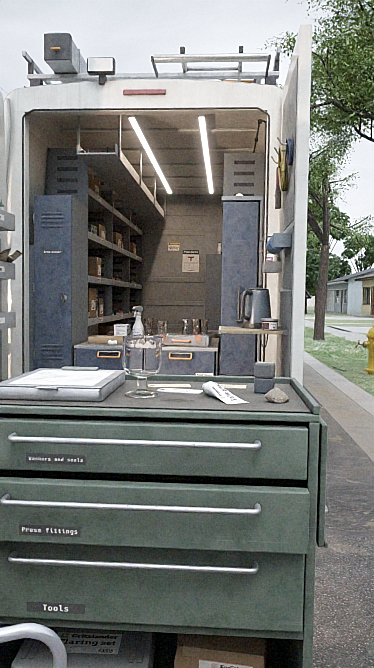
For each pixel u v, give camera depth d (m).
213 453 1.249
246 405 1.322
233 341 4.088
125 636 1.544
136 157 5.581
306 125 2.819
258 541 1.208
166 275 7.605
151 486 1.220
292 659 1.454
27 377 1.474
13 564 1.294
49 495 1.232
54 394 1.340
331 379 8.547
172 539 1.220
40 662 1.429
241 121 4.407
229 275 4.062
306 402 1.349
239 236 4.042
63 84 3.900
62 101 3.907
